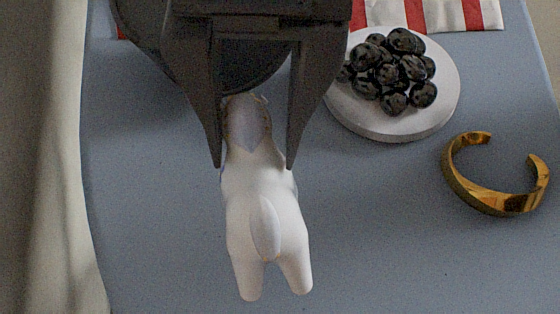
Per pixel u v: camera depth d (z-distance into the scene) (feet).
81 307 3.528
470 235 1.742
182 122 1.881
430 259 1.708
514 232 1.749
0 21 2.427
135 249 1.700
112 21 2.045
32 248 2.699
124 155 1.827
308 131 1.878
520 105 1.938
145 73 1.957
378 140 1.864
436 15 2.083
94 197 1.766
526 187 1.812
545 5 2.325
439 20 2.074
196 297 1.645
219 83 1.343
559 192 1.808
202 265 1.684
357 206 1.773
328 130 1.881
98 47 1.997
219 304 1.638
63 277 3.177
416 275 1.686
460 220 1.761
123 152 1.831
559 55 2.223
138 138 1.853
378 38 1.925
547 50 2.232
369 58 1.825
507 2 2.123
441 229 1.748
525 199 1.732
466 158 1.850
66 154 3.343
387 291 1.665
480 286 1.677
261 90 1.939
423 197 1.790
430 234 1.740
